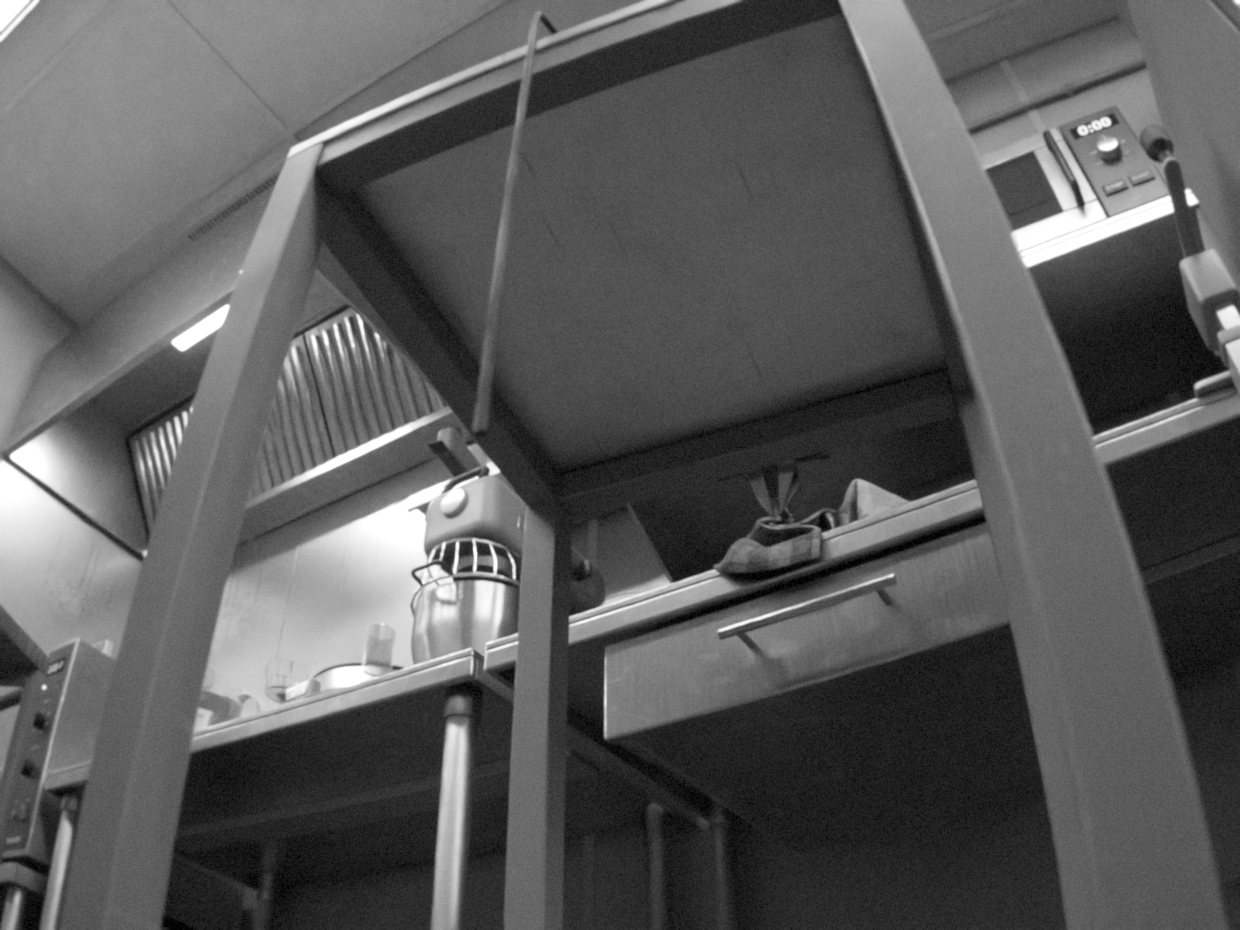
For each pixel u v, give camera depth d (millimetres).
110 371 2494
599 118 774
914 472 1887
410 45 2461
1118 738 295
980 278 429
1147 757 288
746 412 1030
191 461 584
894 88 533
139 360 2458
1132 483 1086
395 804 1703
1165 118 1827
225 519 575
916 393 977
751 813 1390
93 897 416
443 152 795
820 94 755
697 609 1213
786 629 1140
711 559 2091
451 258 879
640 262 885
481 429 452
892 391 990
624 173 814
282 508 2928
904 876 1526
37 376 2904
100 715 1992
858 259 881
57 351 2912
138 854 440
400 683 1391
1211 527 1153
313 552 2829
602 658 1354
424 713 1480
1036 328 401
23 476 2788
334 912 2076
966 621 1028
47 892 1625
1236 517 1139
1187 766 280
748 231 859
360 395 2778
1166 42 1536
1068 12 2345
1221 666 1423
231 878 2087
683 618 1280
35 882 1673
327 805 1739
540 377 991
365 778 1673
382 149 750
